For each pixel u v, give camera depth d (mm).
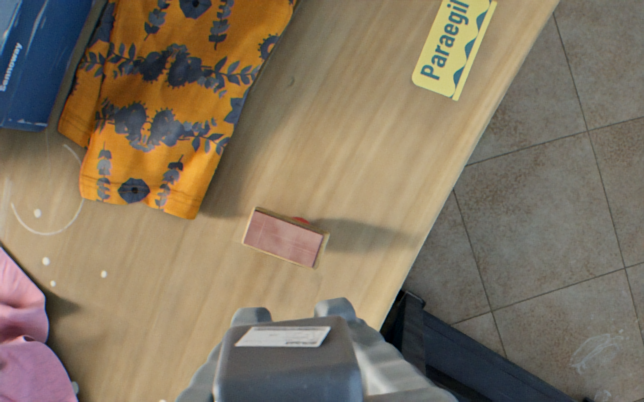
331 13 415
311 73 426
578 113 1341
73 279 432
